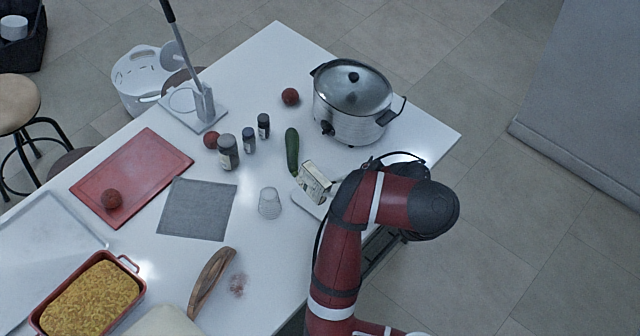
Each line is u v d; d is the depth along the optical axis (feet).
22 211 6.329
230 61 7.883
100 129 10.959
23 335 5.549
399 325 8.893
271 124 7.252
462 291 9.260
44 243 6.151
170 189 6.624
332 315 4.186
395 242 9.041
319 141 7.119
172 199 6.549
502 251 9.711
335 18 13.063
